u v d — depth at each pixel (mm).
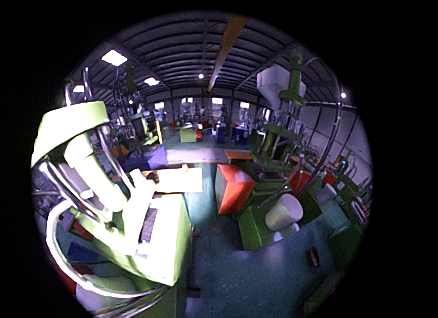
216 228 1181
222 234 1106
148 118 3054
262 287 436
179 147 3520
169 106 10592
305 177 769
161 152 1511
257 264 704
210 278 654
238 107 10412
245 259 794
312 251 459
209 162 2527
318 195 676
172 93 8985
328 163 2962
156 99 9296
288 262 564
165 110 10994
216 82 7201
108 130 10031
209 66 3882
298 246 674
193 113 11862
